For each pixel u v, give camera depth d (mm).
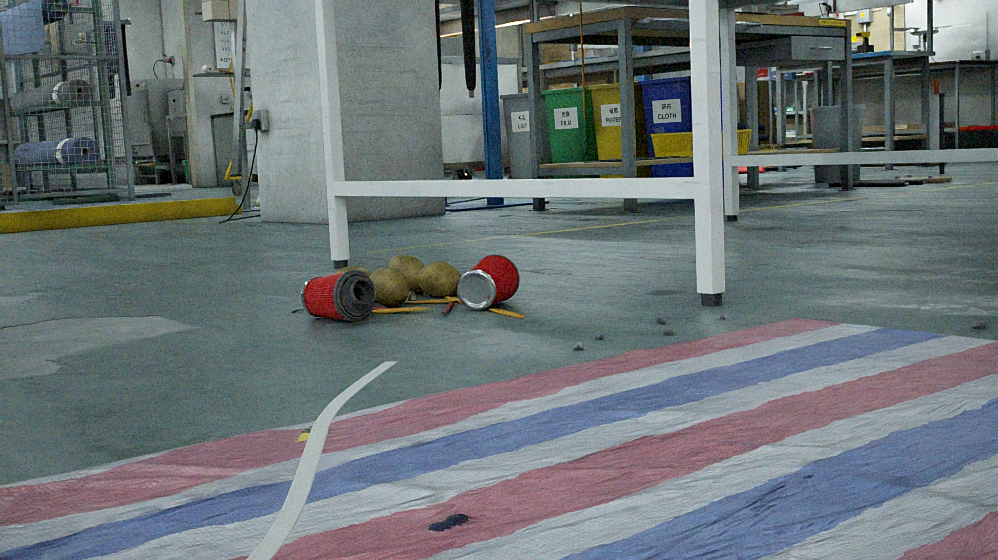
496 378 1440
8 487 1039
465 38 5632
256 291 2498
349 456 1088
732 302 1997
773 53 5233
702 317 1847
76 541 889
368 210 4854
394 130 4911
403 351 1666
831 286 2141
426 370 1514
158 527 907
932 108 8420
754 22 4861
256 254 3449
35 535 898
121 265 3294
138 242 4213
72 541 889
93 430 1262
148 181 15487
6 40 9419
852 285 2141
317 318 2042
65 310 2325
